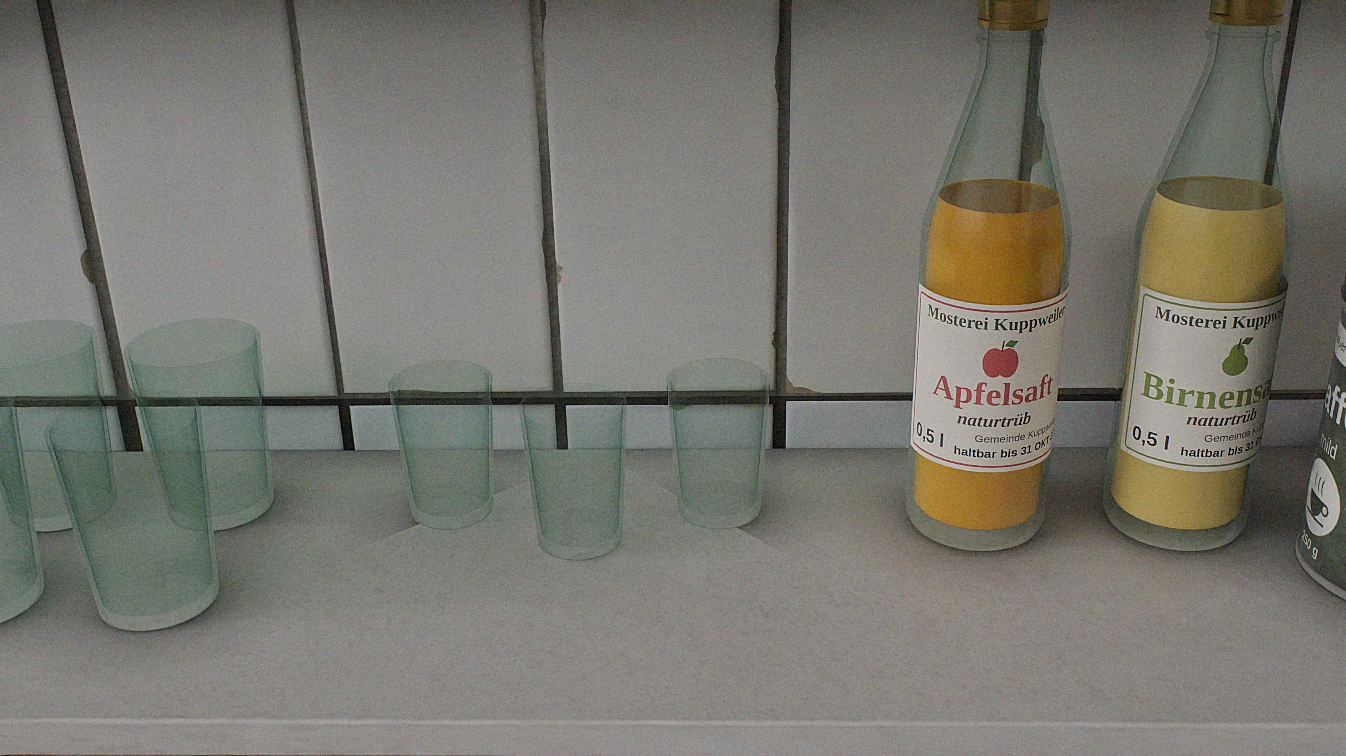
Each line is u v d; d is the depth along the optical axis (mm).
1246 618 634
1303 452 779
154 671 617
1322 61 702
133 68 724
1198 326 637
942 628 632
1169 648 615
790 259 755
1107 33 700
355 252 762
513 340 780
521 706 588
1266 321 638
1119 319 762
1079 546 694
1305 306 755
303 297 774
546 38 710
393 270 765
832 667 608
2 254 770
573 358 783
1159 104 713
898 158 730
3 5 713
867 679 599
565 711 584
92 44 720
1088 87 711
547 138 734
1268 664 603
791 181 737
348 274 767
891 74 712
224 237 761
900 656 614
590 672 608
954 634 628
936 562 683
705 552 697
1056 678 597
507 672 610
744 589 665
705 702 587
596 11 704
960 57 707
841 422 794
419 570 688
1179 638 622
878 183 736
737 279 760
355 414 803
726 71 714
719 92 719
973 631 630
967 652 615
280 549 709
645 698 591
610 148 733
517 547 705
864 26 702
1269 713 573
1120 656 610
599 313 771
